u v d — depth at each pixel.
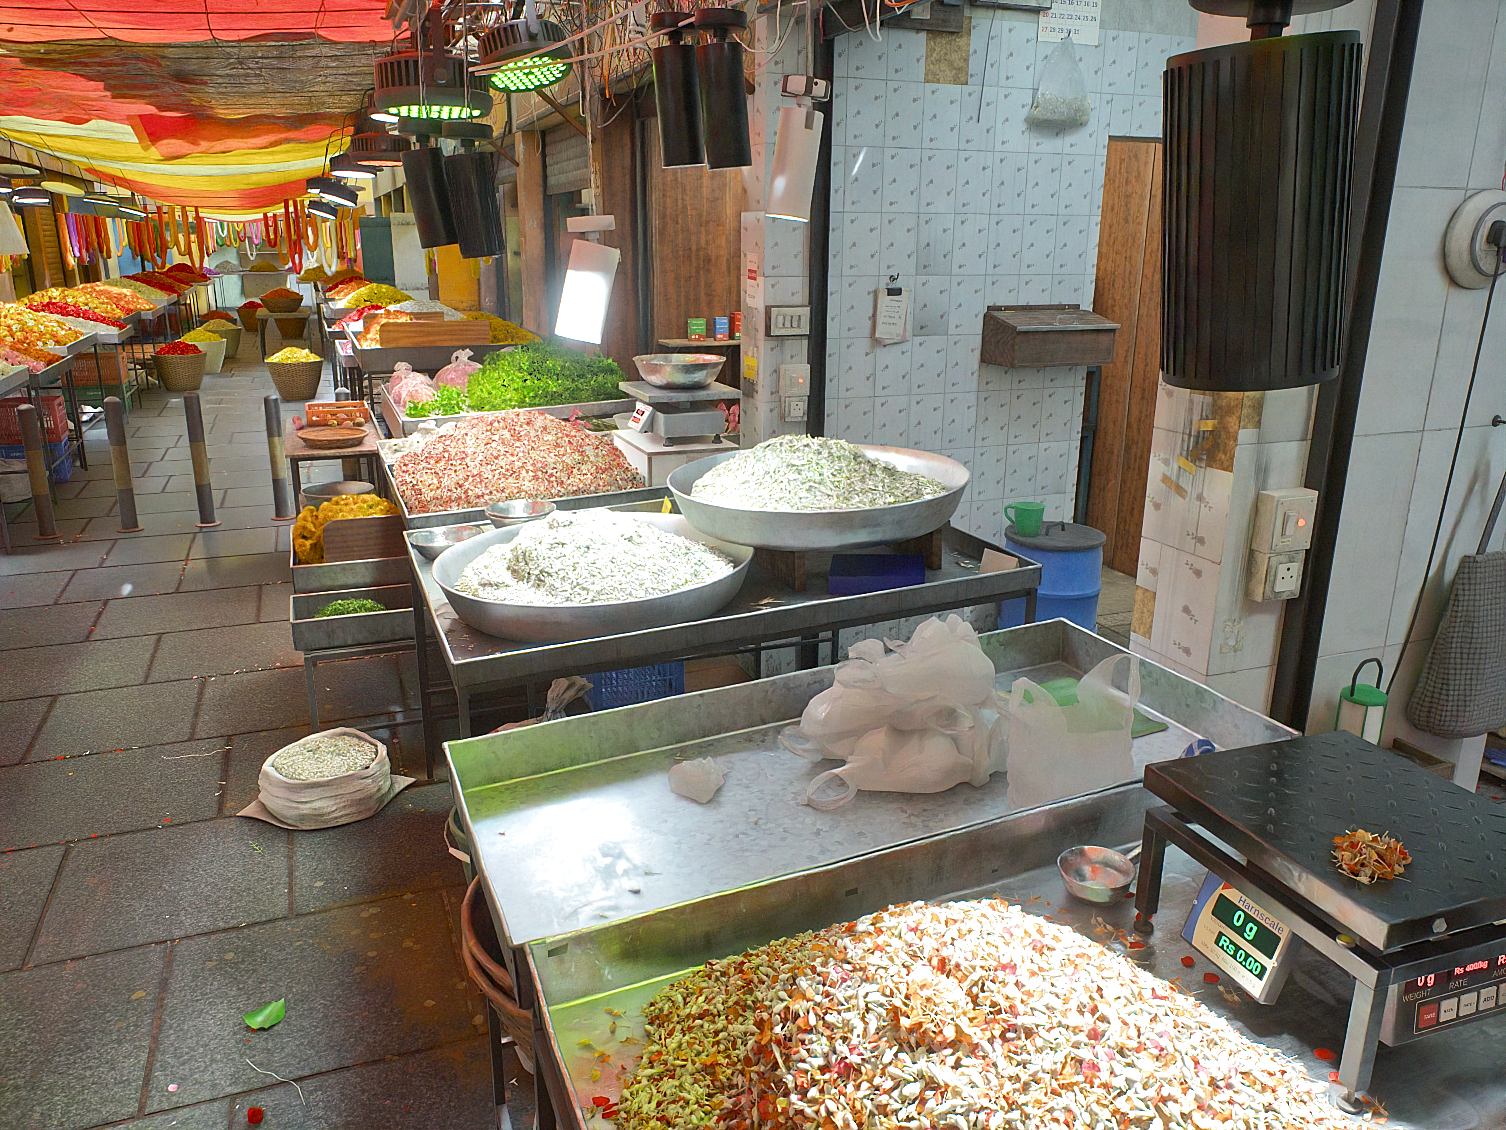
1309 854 1.232
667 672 4.191
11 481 7.343
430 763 3.624
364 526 3.968
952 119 4.080
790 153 2.513
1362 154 1.917
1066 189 4.330
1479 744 2.507
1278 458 2.057
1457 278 2.075
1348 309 1.972
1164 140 0.942
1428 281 2.076
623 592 2.631
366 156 5.015
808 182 2.540
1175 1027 1.079
